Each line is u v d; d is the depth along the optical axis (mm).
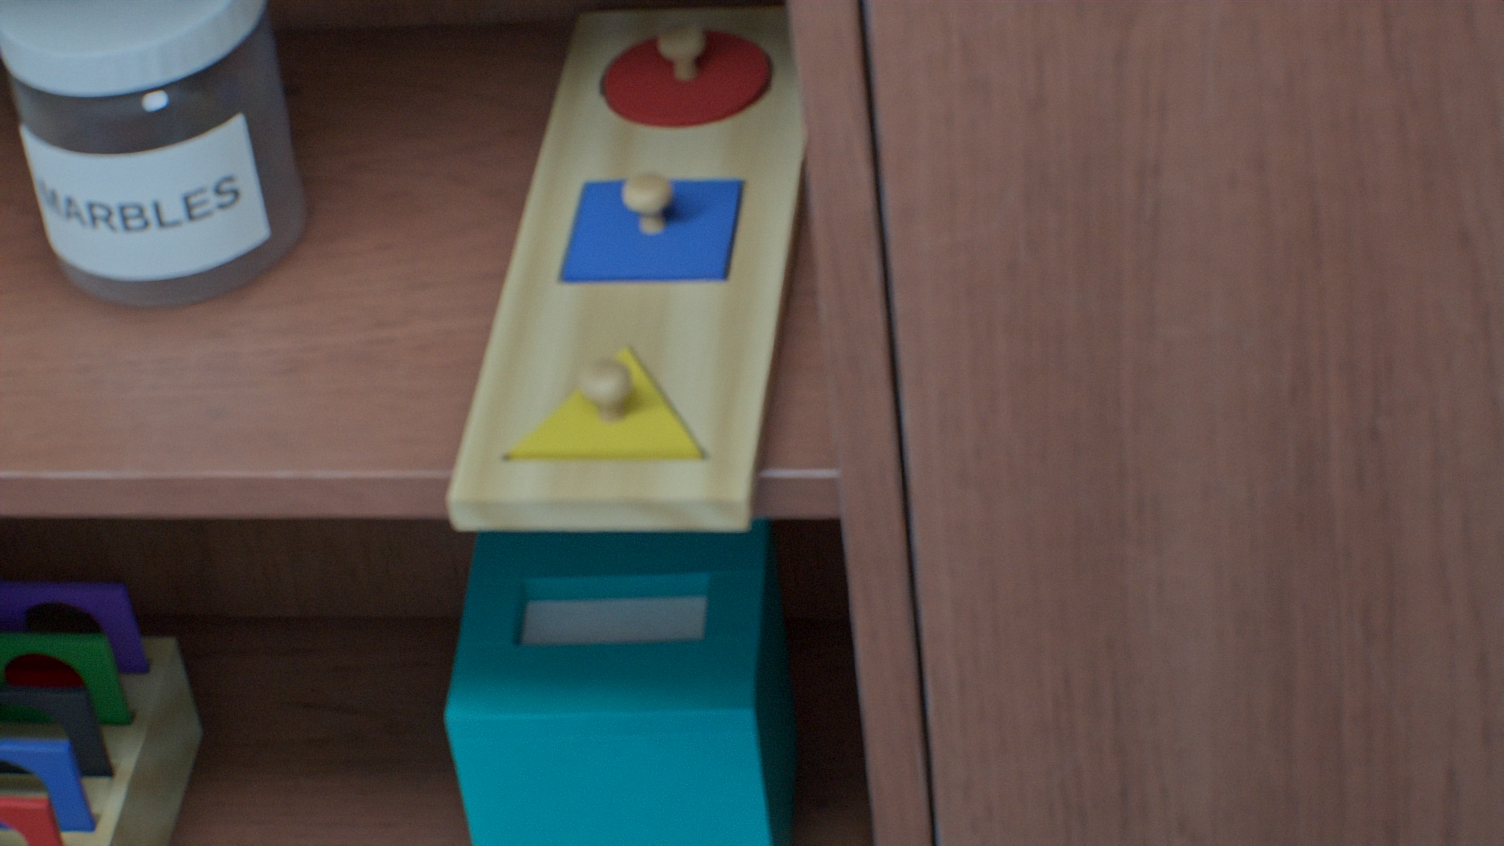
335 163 1185
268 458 1061
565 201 1132
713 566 1267
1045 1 898
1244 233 939
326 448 1062
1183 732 1067
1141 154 926
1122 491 1005
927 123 928
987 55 911
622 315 1080
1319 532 1007
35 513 1078
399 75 1225
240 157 1105
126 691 1349
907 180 941
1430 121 907
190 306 1128
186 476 1060
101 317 1129
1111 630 1042
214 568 1444
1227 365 970
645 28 1210
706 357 1059
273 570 1441
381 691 1415
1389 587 1018
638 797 1238
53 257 1159
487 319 1106
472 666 1238
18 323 1131
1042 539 1021
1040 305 964
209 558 1441
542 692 1223
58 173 1101
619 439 1029
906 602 1044
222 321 1120
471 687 1229
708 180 1130
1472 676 1038
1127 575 1026
